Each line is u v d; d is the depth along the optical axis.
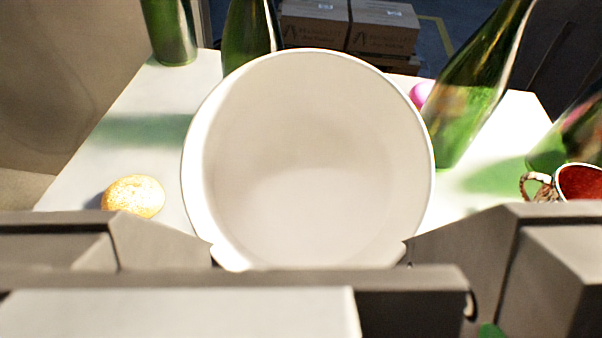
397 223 0.139
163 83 0.614
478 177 0.517
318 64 0.134
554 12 1.273
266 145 0.182
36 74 0.979
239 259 0.133
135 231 0.067
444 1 2.885
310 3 1.701
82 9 0.804
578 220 0.054
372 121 0.164
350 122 0.175
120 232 0.062
